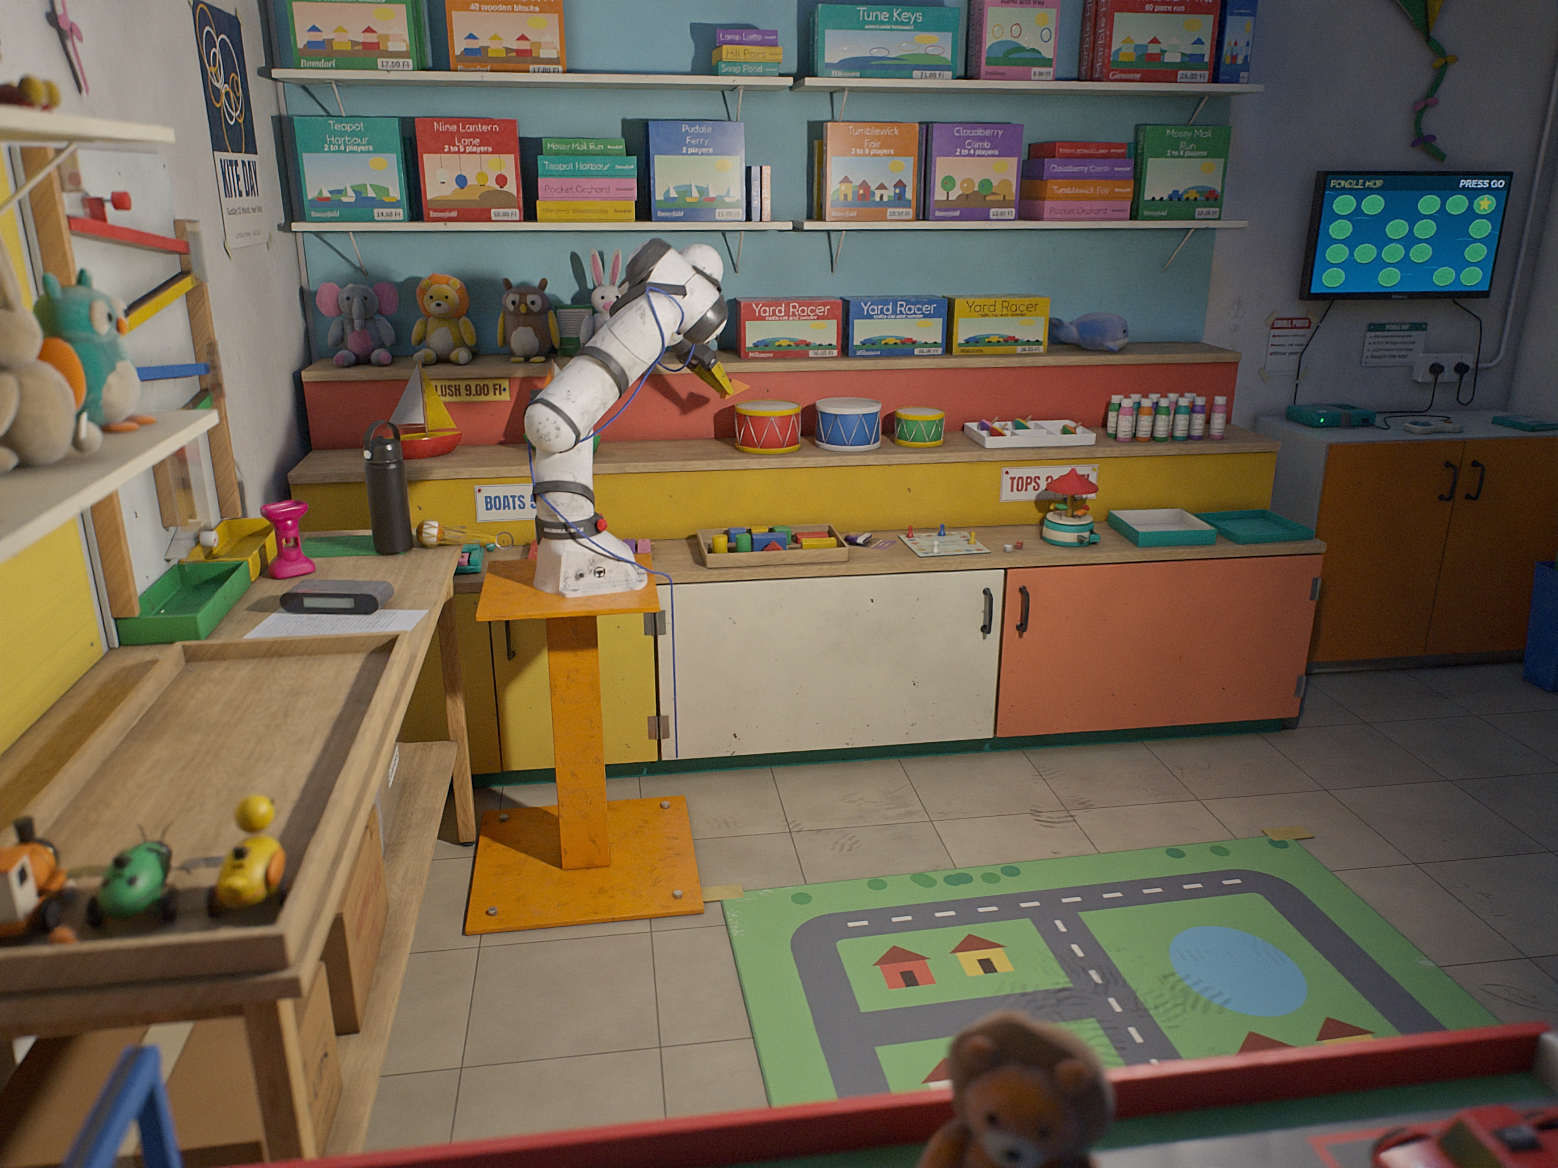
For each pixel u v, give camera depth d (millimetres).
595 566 2282
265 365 2712
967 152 3056
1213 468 3107
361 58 2766
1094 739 3082
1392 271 3451
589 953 2249
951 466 2994
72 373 1405
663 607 2713
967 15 3109
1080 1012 2086
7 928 1068
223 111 2480
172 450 1439
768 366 3082
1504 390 3714
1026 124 3222
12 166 1573
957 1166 872
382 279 3099
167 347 2065
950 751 3027
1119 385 3257
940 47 2962
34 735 1516
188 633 1812
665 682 2774
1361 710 3294
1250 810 2768
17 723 1504
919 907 2386
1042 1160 821
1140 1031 2040
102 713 1579
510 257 3130
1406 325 3586
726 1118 972
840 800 2807
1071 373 3225
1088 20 3105
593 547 2275
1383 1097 1057
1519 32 3354
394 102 2969
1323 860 2564
